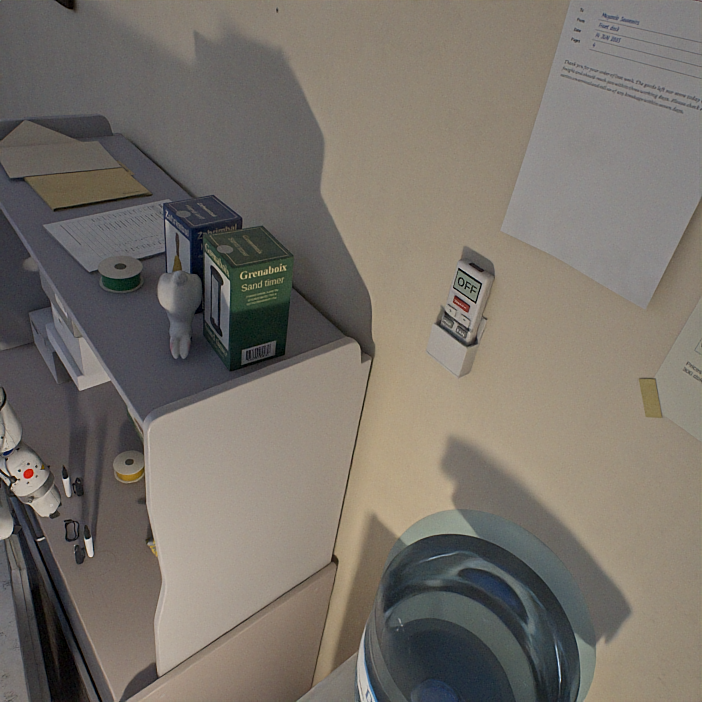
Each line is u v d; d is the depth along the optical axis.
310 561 1.288
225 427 0.857
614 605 0.789
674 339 0.631
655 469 0.689
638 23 0.573
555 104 0.662
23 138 1.473
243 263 0.845
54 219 1.227
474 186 0.784
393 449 1.090
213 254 0.877
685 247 0.598
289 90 1.045
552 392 0.775
